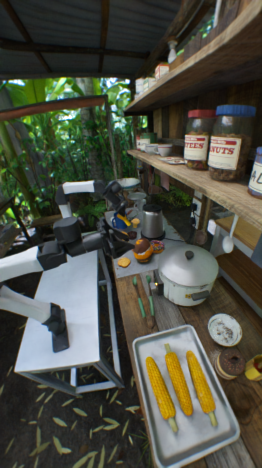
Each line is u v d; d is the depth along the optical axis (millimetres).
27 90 2047
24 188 2733
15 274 415
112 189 937
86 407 888
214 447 300
